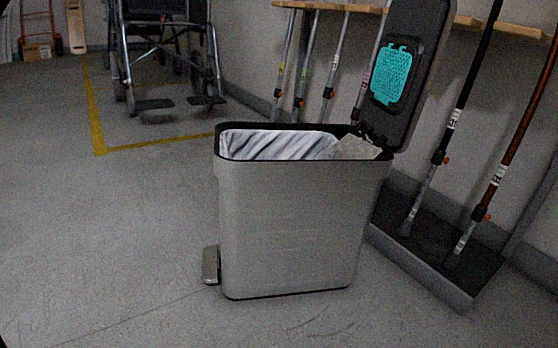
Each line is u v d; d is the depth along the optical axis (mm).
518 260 765
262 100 1733
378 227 839
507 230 790
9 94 1748
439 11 396
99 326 516
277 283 610
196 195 946
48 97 1723
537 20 608
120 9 1218
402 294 674
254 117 1712
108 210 826
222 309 593
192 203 905
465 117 828
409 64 455
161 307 577
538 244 722
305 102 1424
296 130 624
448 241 812
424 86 445
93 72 2441
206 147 1277
